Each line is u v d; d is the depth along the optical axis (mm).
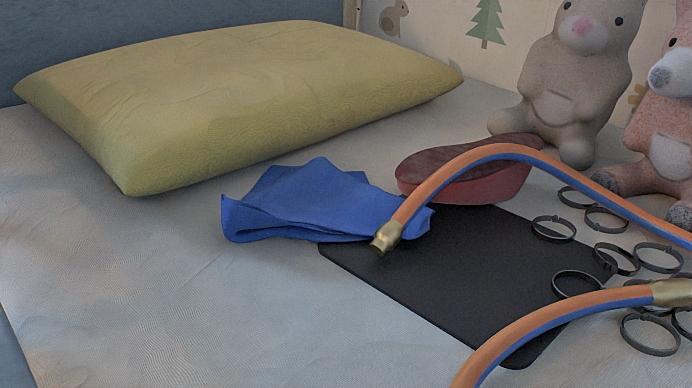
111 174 543
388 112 733
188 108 586
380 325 425
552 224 550
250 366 386
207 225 537
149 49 743
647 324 431
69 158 649
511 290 457
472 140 714
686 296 427
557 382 381
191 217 548
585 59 619
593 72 622
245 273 475
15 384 195
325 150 683
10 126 717
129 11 854
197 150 557
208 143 565
